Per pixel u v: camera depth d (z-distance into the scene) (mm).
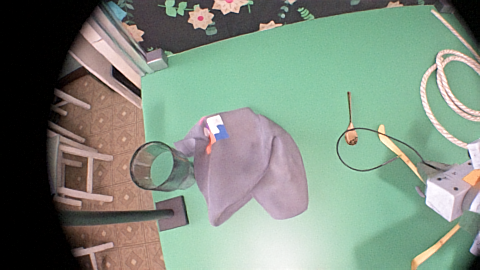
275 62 484
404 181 403
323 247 372
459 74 474
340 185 403
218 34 485
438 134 429
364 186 402
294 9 476
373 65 479
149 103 461
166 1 361
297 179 378
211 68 483
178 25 424
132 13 355
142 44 435
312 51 492
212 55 494
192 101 460
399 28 514
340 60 484
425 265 356
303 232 381
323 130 435
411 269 334
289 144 394
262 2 434
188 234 382
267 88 465
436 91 459
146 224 1124
